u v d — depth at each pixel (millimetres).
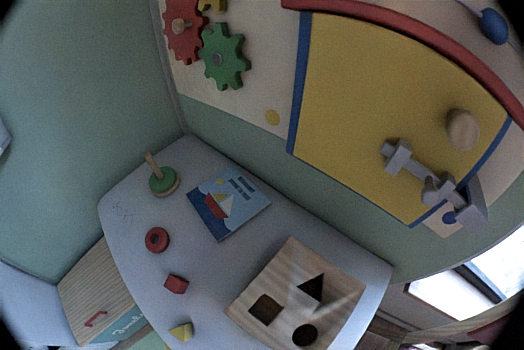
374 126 108
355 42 79
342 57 93
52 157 233
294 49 168
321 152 164
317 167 180
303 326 213
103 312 247
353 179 153
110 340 264
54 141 227
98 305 267
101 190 425
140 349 359
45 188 227
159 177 412
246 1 151
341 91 111
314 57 107
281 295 178
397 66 69
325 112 133
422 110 71
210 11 192
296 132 186
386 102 90
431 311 206
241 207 385
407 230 205
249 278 290
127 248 313
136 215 377
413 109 77
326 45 94
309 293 257
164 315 223
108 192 423
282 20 148
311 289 262
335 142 144
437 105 60
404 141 93
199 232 356
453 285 175
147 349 372
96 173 389
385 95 87
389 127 98
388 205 135
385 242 260
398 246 237
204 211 378
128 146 458
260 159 401
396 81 75
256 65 221
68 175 298
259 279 194
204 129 515
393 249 251
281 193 430
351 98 109
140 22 269
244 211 378
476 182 63
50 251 249
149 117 474
